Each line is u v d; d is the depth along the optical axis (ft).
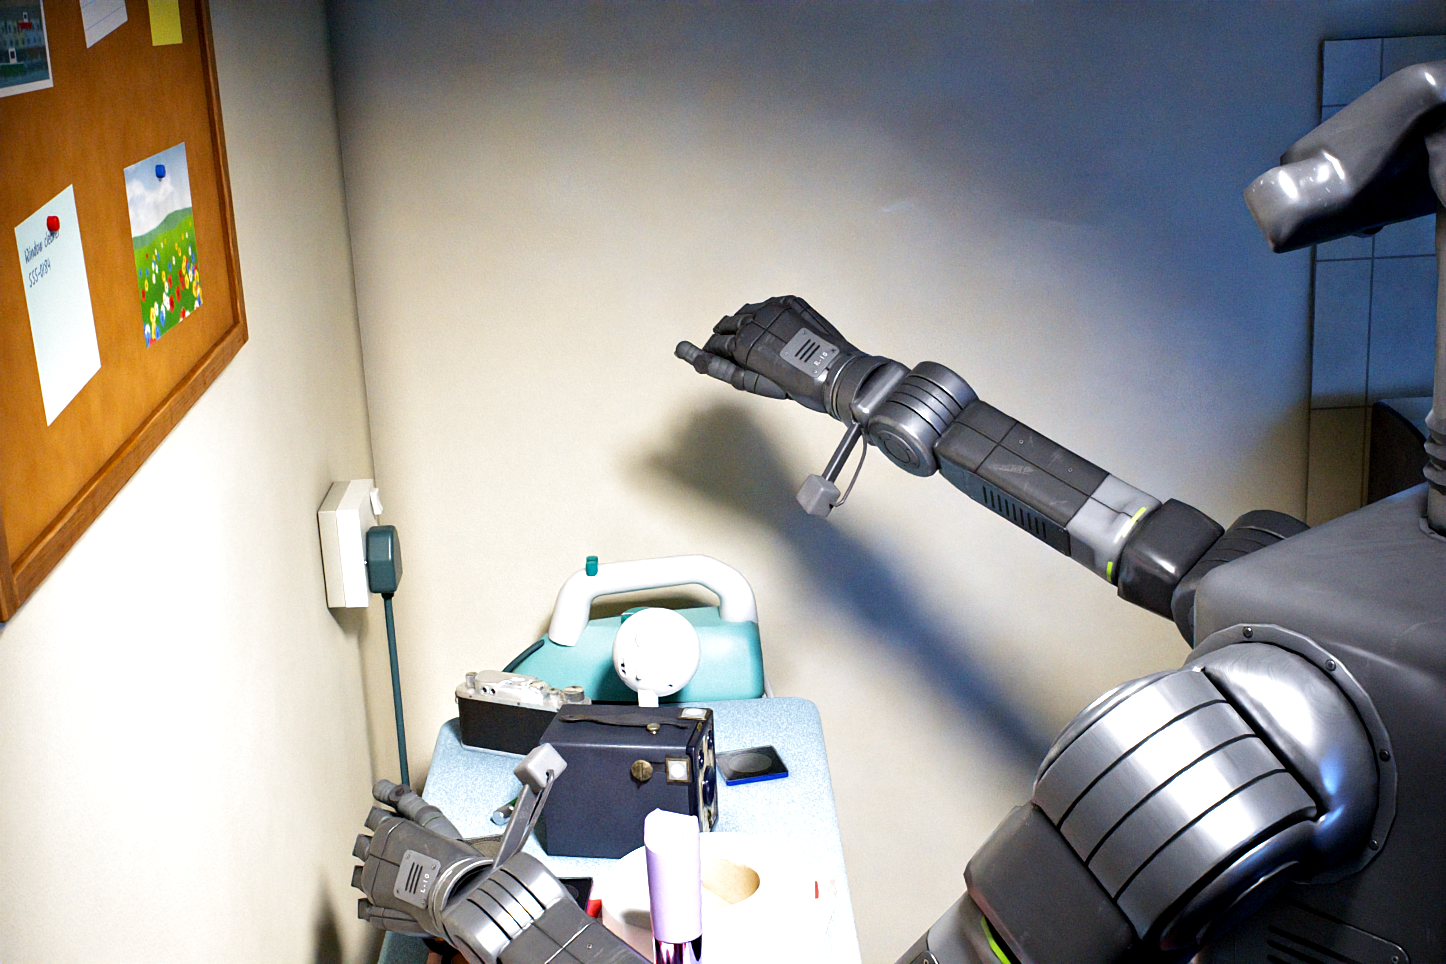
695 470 6.784
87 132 3.623
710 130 6.459
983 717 7.079
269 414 5.164
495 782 5.866
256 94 5.211
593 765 5.310
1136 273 6.639
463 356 6.646
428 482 6.766
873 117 6.464
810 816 5.572
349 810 5.977
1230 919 2.878
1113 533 4.902
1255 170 6.553
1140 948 2.896
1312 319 6.694
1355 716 2.981
